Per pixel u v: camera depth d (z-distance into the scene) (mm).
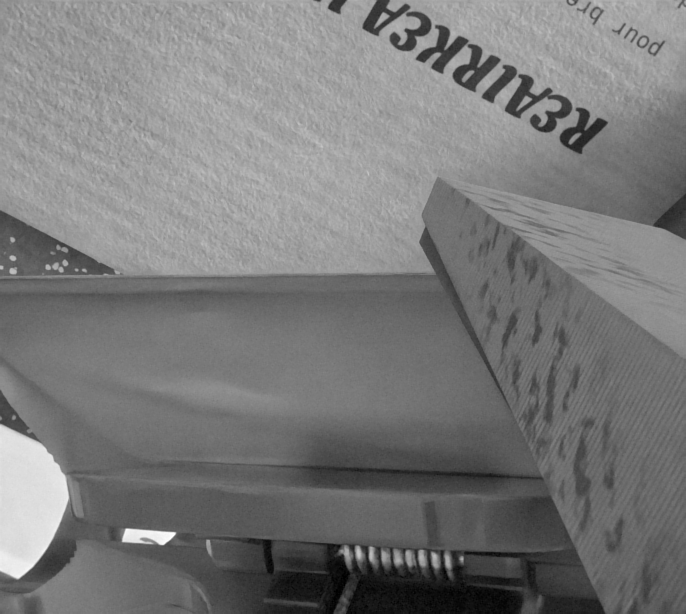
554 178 294
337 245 304
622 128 289
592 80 284
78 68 288
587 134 290
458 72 285
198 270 308
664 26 279
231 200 300
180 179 298
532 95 286
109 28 284
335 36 283
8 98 292
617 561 56
